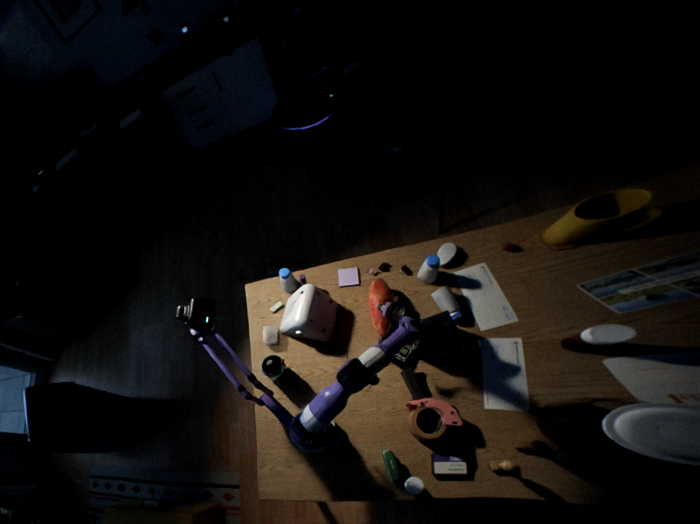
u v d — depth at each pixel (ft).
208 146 8.585
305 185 6.495
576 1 4.477
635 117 3.754
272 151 7.253
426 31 5.647
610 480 1.802
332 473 2.893
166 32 6.545
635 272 1.982
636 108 3.779
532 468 1.982
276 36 6.505
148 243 8.840
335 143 6.297
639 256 1.998
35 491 7.930
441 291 2.525
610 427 1.599
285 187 6.779
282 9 4.274
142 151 8.298
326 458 2.964
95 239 10.416
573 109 4.061
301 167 6.664
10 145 8.973
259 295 3.854
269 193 6.986
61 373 9.483
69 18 6.185
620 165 3.666
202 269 7.504
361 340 3.054
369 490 2.659
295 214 6.469
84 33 6.524
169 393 7.104
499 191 4.253
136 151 8.306
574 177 3.828
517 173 4.175
